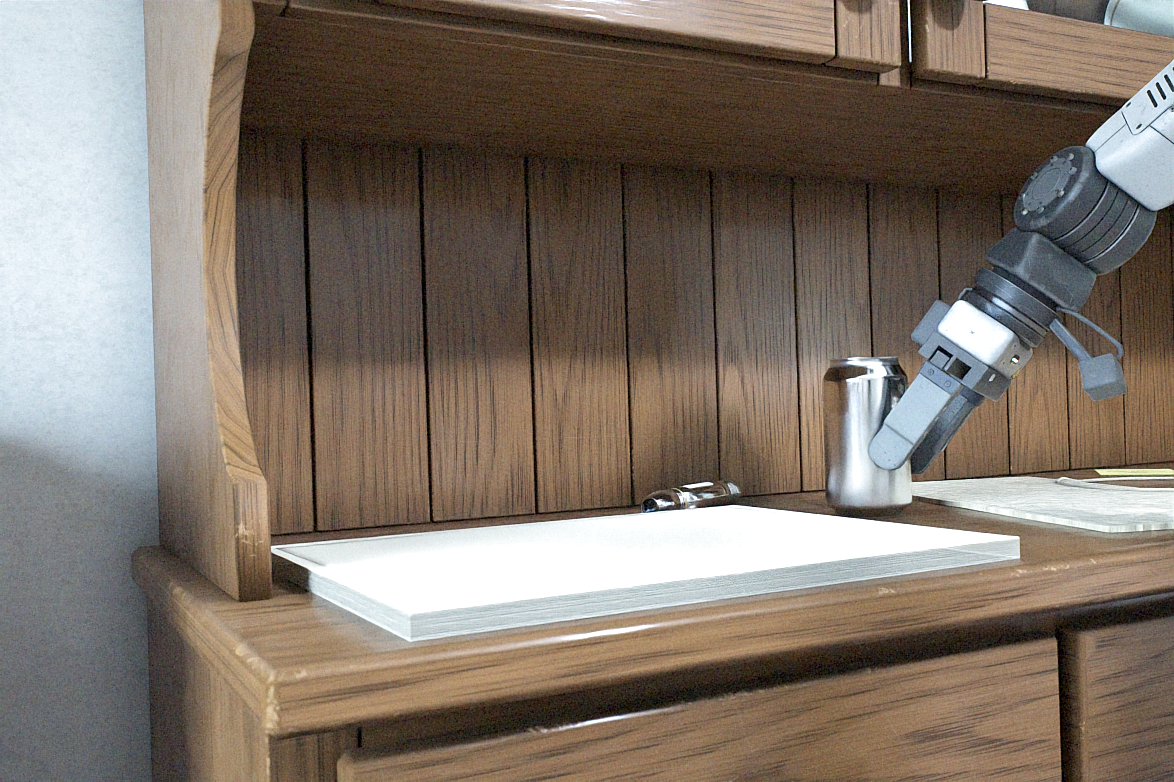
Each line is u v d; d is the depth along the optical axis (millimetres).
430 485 924
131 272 849
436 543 689
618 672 490
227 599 582
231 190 634
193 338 670
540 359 970
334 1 599
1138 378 1332
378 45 656
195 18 634
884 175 1101
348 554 651
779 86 770
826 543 633
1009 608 600
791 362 1095
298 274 875
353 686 435
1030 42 816
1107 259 814
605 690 544
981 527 783
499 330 953
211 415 622
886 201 1155
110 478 840
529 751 502
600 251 999
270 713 424
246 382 855
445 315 931
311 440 884
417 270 920
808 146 961
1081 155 802
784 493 1091
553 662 475
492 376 949
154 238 814
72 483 828
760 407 1077
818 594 548
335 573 579
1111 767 680
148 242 855
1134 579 647
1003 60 803
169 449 774
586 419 990
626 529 731
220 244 635
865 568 582
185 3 664
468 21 635
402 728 496
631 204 1015
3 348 808
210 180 627
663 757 534
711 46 700
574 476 983
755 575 606
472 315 942
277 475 865
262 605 561
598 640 485
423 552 649
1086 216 797
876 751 595
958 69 782
